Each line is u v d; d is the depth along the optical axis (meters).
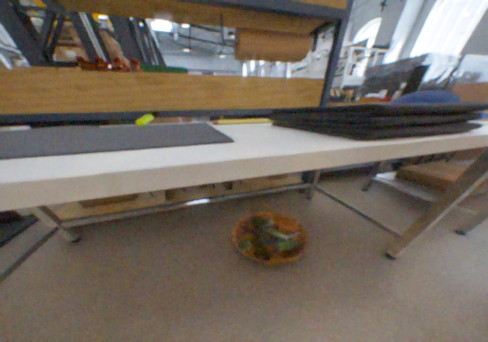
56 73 0.610
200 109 0.820
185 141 0.253
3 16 2.433
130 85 0.690
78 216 0.953
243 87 0.815
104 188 0.148
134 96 0.716
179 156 0.183
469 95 2.015
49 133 0.418
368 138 0.240
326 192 1.095
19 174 0.139
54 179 0.132
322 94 0.945
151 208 0.962
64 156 0.196
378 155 0.231
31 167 0.158
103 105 0.704
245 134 0.339
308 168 0.207
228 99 0.829
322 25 0.845
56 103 0.659
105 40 3.653
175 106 0.782
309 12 0.694
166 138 0.289
